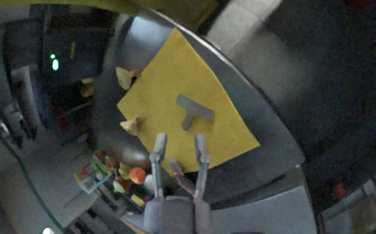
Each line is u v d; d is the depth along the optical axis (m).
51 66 0.830
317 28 0.459
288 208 0.243
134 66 0.287
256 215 0.306
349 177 0.482
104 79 1.666
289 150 0.200
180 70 0.242
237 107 0.223
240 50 0.845
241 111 0.222
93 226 1.762
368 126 0.367
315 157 0.805
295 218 0.241
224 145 0.263
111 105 0.388
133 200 0.666
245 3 0.656
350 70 0.400
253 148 0.235
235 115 0.229
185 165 0.339
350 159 0.559
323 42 0.478
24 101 1.102
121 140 0.441
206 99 0.242
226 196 0.324
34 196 1.277
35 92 1.229
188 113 0.260
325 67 0.546
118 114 0.387
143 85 0.295
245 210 0.316
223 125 0.247
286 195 0.234
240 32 0.783
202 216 0.083
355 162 0.430
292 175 0.261
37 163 1.703
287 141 0.197
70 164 2.276
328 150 0.713
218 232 0.445
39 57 0.908
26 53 0.734
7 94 0.481
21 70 0.815
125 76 0.266
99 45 1.198
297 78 0.711
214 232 0.459
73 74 1.172
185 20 0.683
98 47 1.209
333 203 0.620
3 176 0.868
